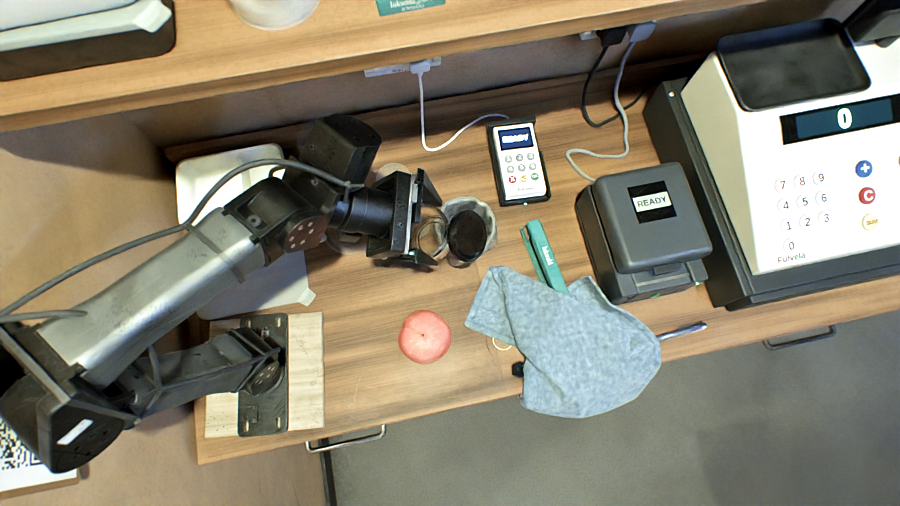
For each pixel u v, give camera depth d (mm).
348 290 851
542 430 1661
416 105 900
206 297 456
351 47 470
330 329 832
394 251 591
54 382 364
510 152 891
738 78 732
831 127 731
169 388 500
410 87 888
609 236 759
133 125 823
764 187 730
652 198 754
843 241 747
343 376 810
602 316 839
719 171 787
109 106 463
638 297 797
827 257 749
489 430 1659
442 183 911
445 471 1621
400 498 1596
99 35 421
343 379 809
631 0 489
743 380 1715
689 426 1669
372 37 473
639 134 945
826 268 768
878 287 863
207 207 891
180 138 888
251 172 912
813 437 1664
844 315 848
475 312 837
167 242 858
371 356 820
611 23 501
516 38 492
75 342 385
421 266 865
